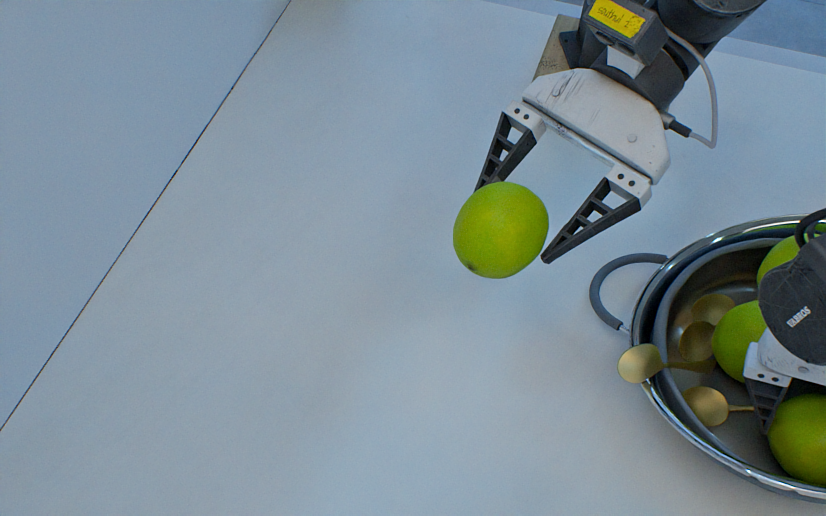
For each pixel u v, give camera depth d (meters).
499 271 0.494
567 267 0.685
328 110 0.794
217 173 0.750
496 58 0.832
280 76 0.822
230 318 0.662
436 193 0.733
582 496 0.575
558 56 0.810
